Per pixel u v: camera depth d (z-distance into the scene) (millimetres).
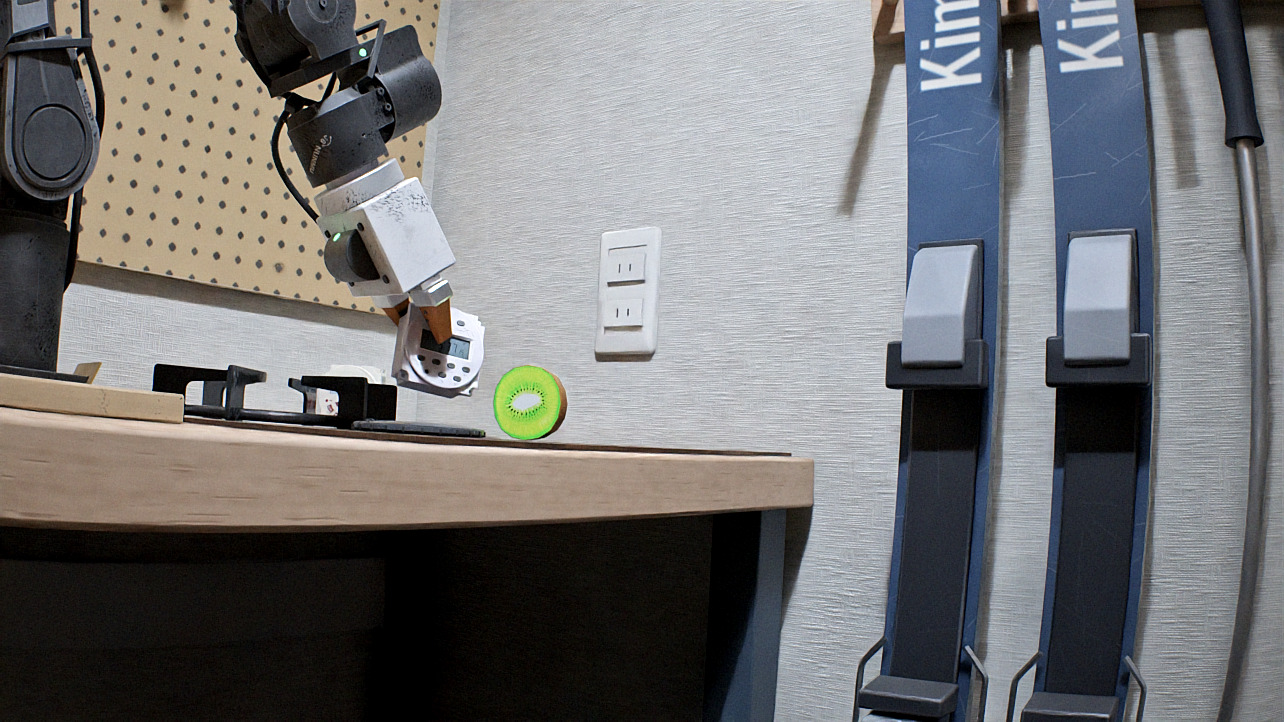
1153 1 632
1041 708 527
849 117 803
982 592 620
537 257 1002
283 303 947
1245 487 572
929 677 615
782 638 783
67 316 751
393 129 653
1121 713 532
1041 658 577
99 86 454
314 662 953
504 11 1083
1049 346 586
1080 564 570
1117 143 614
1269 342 572
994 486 692
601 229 954
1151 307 580
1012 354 696
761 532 739
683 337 880
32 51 416
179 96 830
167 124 820
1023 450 682
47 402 397
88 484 304
